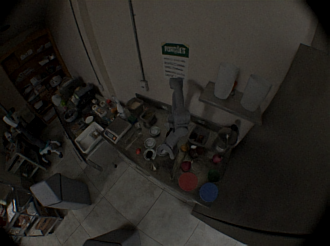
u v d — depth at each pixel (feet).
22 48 3.302
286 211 0.349
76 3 1.695
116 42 2.741
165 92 3.202
